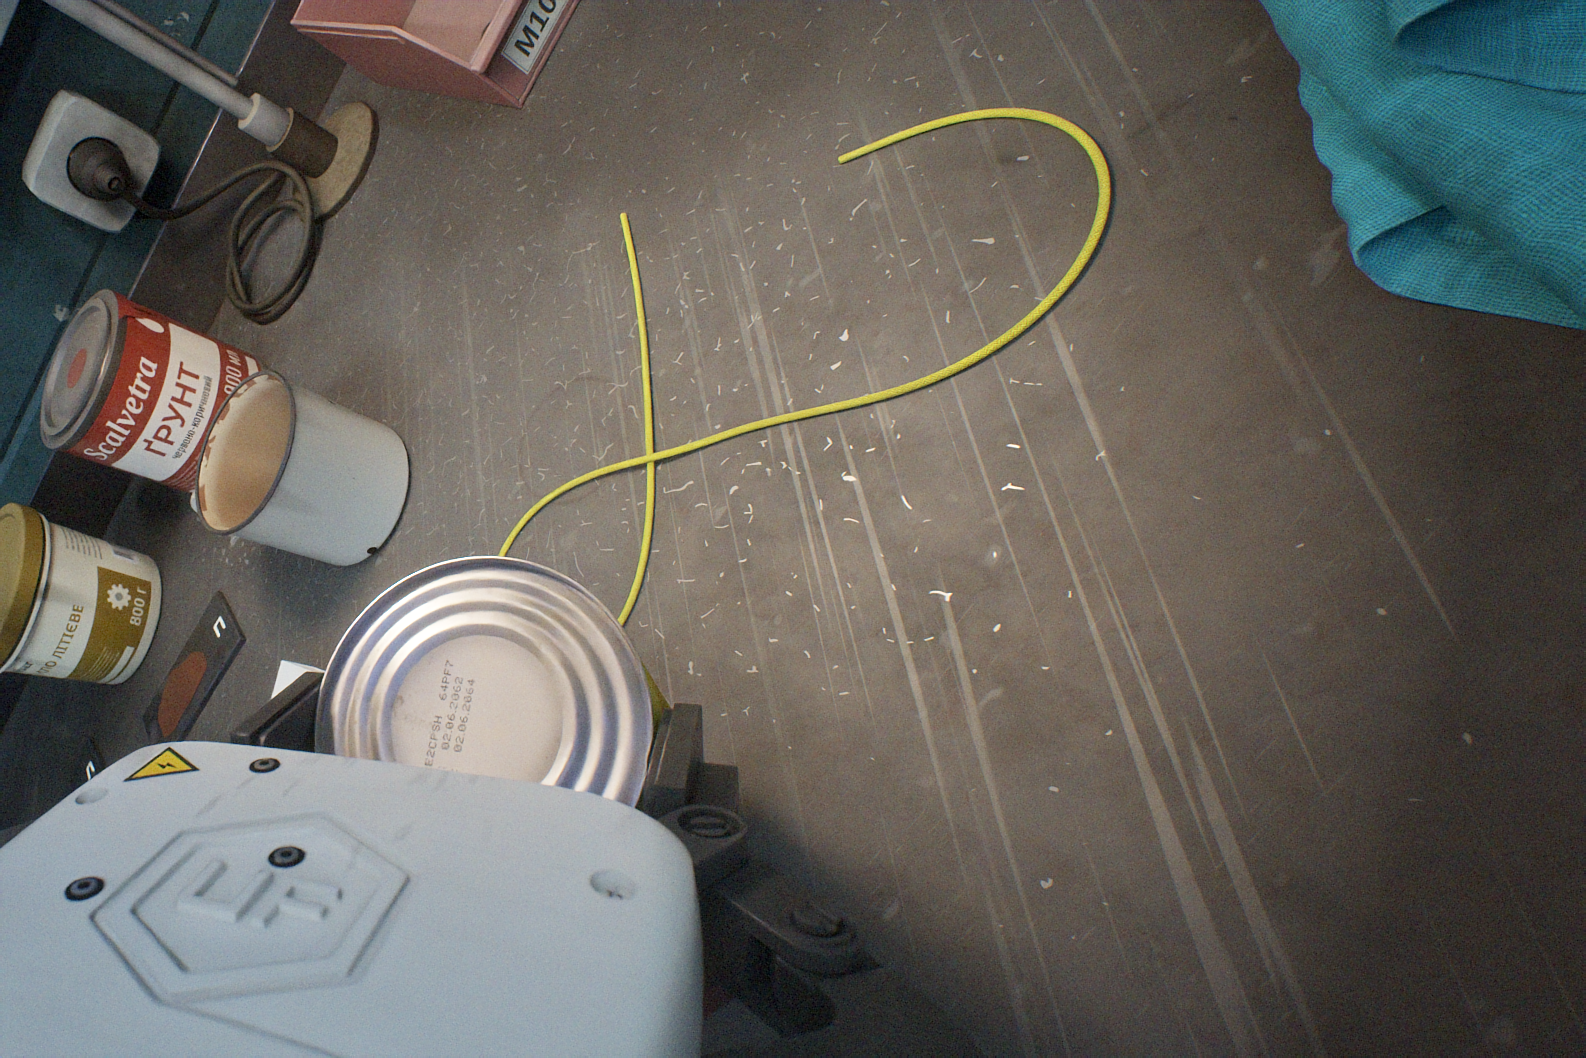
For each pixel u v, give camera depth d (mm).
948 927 252
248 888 120
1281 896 206
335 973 104
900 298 312
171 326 605
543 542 404
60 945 113
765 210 364
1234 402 237
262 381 485
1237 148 252
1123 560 245
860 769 280
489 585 217
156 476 625
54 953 112
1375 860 198
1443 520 204
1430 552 204
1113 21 285
